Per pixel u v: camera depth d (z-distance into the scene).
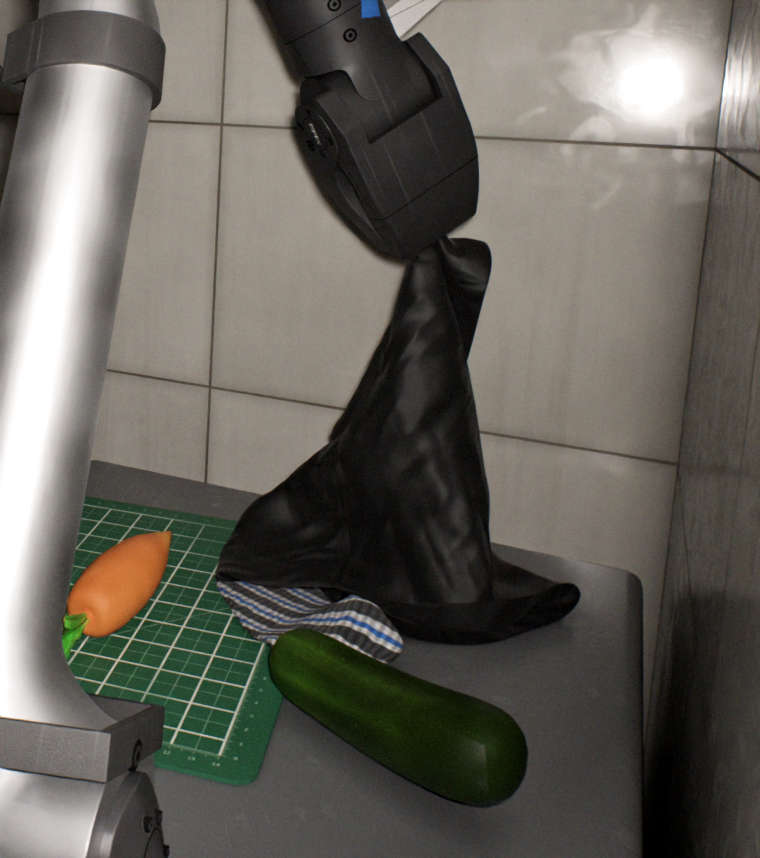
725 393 0.541
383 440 0.685
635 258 0.821
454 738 0.472
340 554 0.720
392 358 0.690
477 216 0.870
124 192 0.347
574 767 0.528
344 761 0.527
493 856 0.465
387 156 0.634
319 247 0.933
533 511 0.880
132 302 1.023
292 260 0.945
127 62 0.348
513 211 0.857
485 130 0.858
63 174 0.338
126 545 0.661
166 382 1.017
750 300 0.478
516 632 0.657
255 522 0.760
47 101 0.347
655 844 0.665
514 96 0.845
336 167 0.660
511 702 0.583
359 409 0.709
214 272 0.980
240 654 0.618
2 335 0.328
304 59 0.634
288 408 0.965
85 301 0.332
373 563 0.700
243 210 0.960
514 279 0.863
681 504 0.749
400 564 0.681
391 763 0.503
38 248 0.333
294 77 0.923
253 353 0.973
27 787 0.283
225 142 0.959
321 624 0.624
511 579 0.725
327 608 0.636
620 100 0.812
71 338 0.328
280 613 0.659
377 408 0.691
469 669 0.615
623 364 0.835
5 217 0.344
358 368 0.931
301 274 0.943
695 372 0.750
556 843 0.474
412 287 0.685
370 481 0.693
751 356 0.454
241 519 0.766
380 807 0.494
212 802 0.494
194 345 0.999
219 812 0.487
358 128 0.624
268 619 0.653
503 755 0.462
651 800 0.733
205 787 0.504
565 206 0.839
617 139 0.816
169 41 0.971
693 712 0.530
